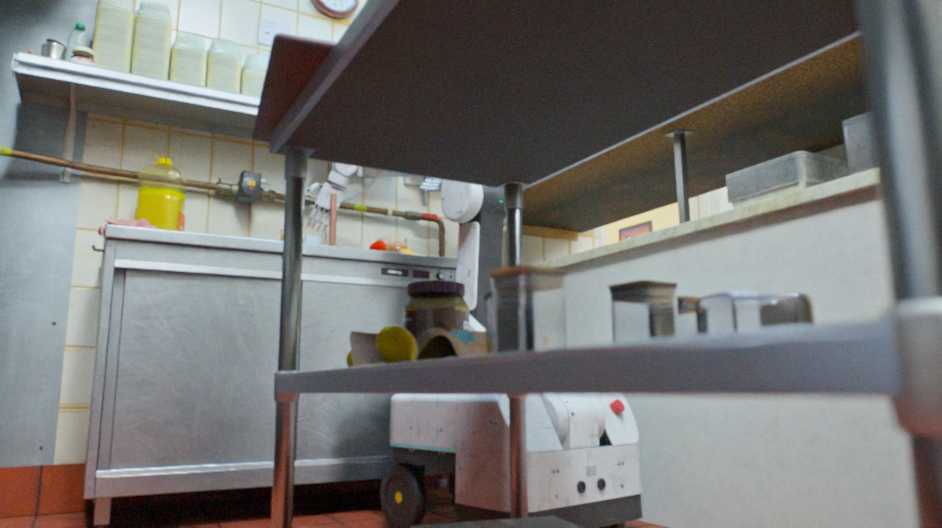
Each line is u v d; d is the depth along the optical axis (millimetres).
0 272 2256
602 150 1376
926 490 289
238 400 2069
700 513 1869
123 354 1942
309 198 2721
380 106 1158
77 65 2167
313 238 2407
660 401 2032
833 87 1781
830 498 1550
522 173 1520
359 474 2178
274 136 1352
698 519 1873
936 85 305
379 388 822
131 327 1963
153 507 2343
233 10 2770
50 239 2339
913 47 310
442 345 1156
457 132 1276
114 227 1936
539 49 966
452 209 2112
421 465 1981
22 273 2285
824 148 2234
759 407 1732
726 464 1807
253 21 2803
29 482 2203
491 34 925
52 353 2290
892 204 311
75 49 2229
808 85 1769
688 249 1983
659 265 2080
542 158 1422
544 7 860
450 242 3076
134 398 1938
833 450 1553
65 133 2404
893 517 1428
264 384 2112
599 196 2779
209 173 2624
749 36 933
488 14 875
